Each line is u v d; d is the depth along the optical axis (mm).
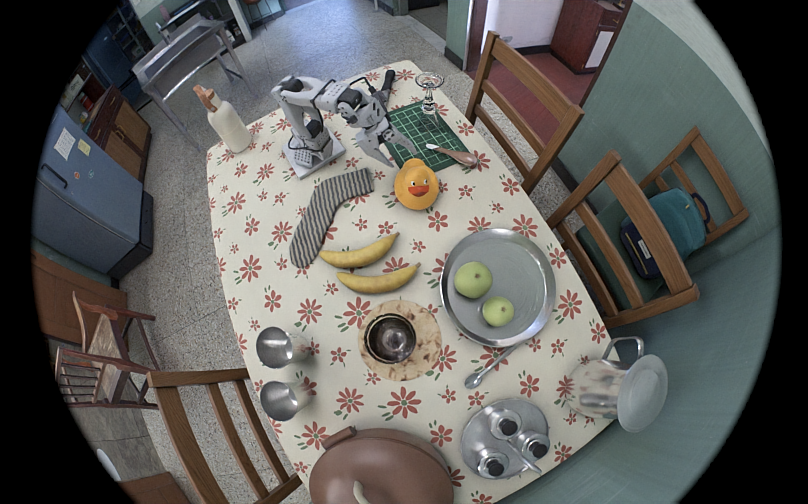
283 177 678
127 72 2078
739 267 431
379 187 651
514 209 618
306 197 652
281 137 729
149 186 1694
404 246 599
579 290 546
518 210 617
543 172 729
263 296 572
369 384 504
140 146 1664
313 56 2063
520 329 525
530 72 591
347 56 2017
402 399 492
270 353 469
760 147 272
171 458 959
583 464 372
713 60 317
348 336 539
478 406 479
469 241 584
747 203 411
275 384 441
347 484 327
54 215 602
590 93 989
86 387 519
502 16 1524
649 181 824
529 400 474
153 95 1112
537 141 692
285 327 548
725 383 211
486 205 624
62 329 612
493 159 668
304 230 608
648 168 876
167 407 345
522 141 1614
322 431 469
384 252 573
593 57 1665
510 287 556
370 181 649
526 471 415
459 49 1743
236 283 584
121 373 757
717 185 519
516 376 495
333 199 634
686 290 375
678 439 221
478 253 585
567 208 669
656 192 881
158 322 1294
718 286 502
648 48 566
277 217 638
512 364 504
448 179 651
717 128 450
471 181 647
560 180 1509
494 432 413
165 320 1300
